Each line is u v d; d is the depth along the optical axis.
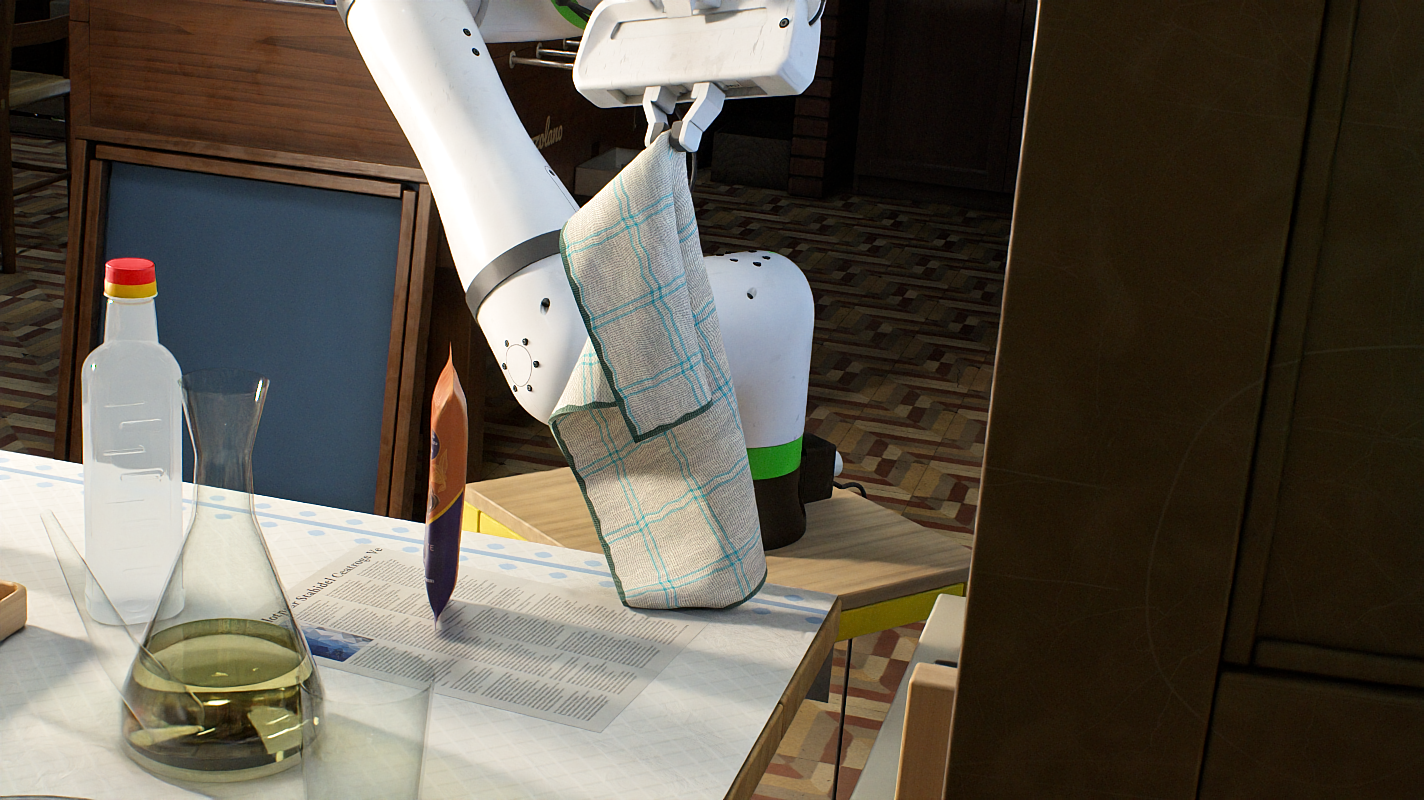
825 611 1.549
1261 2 0.498
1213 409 0.529
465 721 1.328
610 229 1.468
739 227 6.308
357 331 3.513
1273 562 0.546
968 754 0.569
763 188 6.926
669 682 1.408
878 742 1.415
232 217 3.545
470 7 1.845
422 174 3.410
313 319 3.530
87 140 3.560
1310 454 0.536
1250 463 0.532
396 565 1.570
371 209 3.480
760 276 1.776
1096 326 0.528
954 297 5.657
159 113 3.563
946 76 6.744
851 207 6.733
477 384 3.664
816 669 1.507
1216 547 0.540
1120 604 0.549
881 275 5.840
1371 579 0.543
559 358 1.644
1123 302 0.525
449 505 1.423
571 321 1.650
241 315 3.563
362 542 1.611
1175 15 0.503
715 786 1.269
